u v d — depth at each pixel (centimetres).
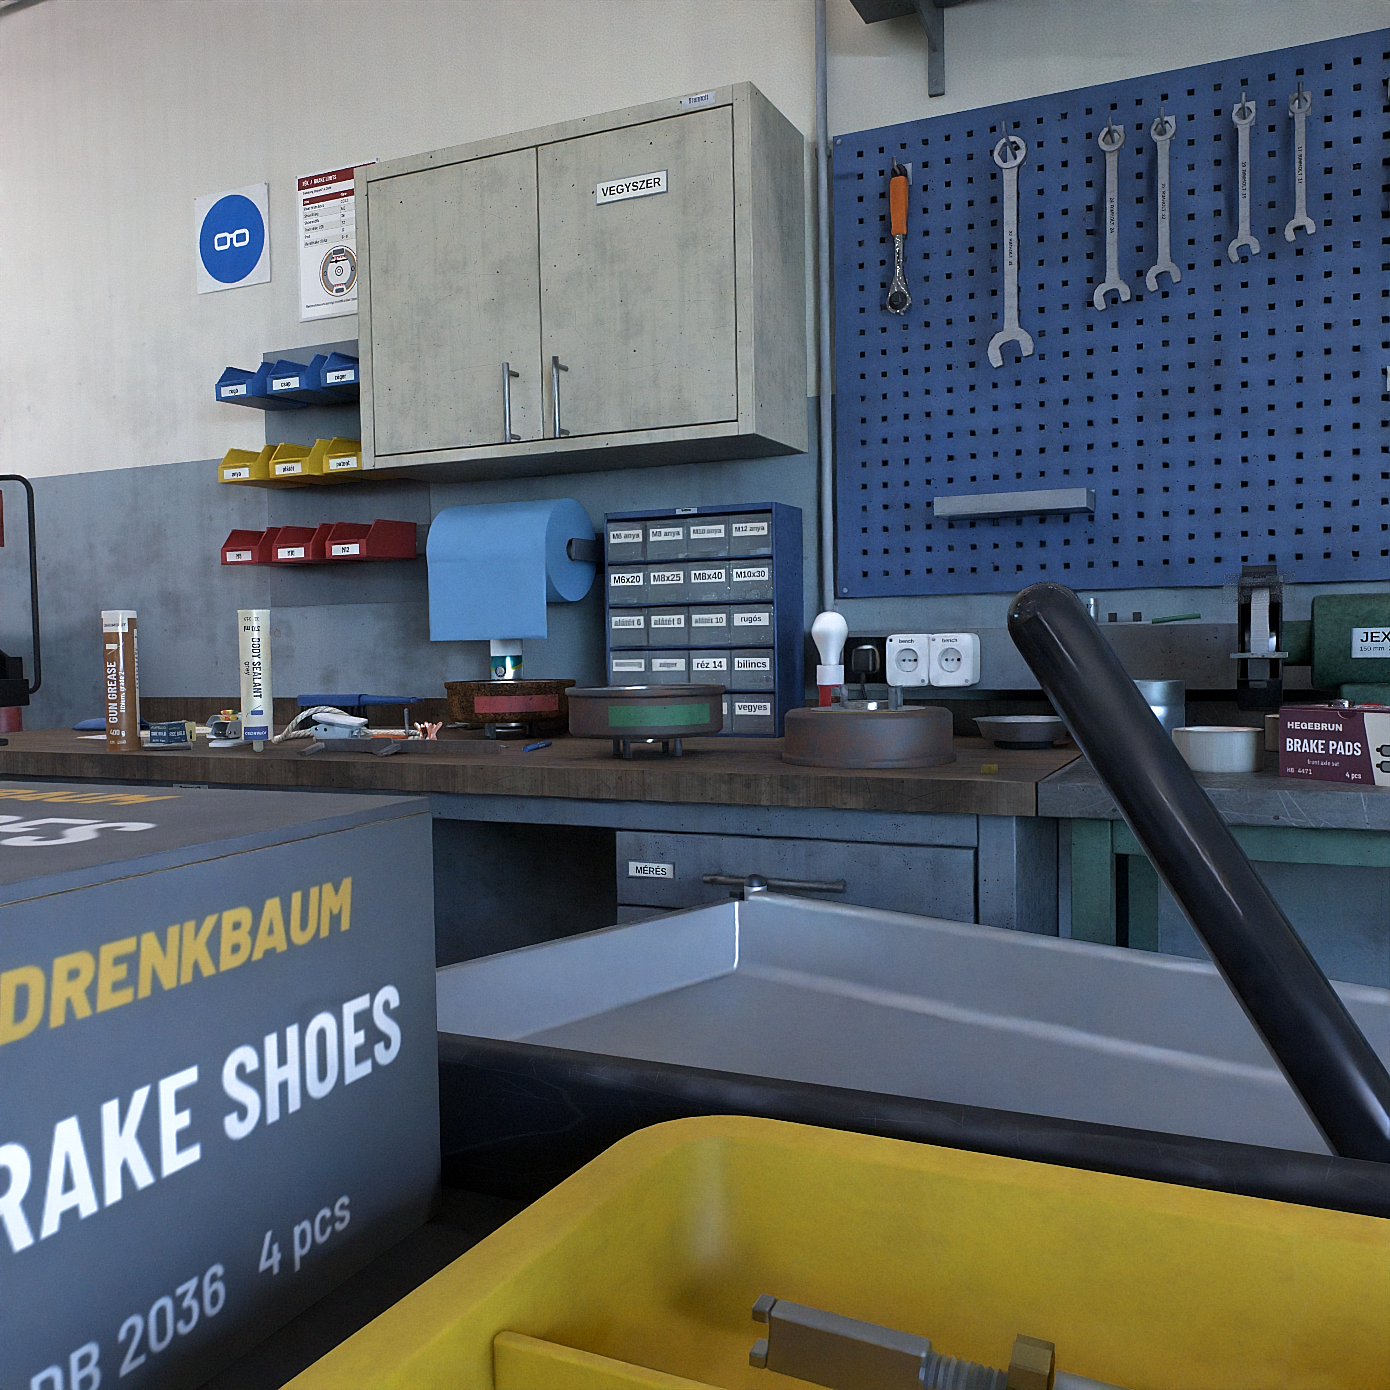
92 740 240.1
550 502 231.4
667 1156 21.7
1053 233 205.9
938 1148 21.7
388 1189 24.3
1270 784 137.7
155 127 291.1
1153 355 200.3
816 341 226.0
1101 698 46.9
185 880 19.6
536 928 256.7
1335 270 189.0
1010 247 202.9
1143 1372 19.2
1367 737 135.9
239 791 27.2
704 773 161.8
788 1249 22.0
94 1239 18.1
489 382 226.0
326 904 22.7
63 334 306.9
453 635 235.8
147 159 292.6
